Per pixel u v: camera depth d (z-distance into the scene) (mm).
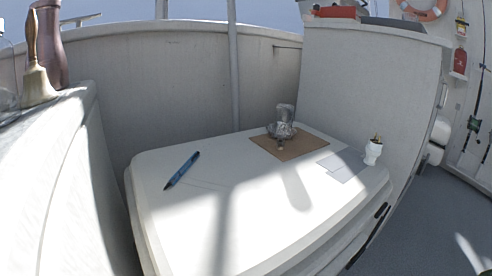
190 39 648
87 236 161
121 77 578
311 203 292
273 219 264
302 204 291
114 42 521
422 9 1007
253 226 252
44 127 134
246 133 535
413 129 381
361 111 518
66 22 448
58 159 139
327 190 321
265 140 490
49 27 245
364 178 349
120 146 661
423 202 829
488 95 629
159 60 623
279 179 352
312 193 315
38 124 141
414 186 984
